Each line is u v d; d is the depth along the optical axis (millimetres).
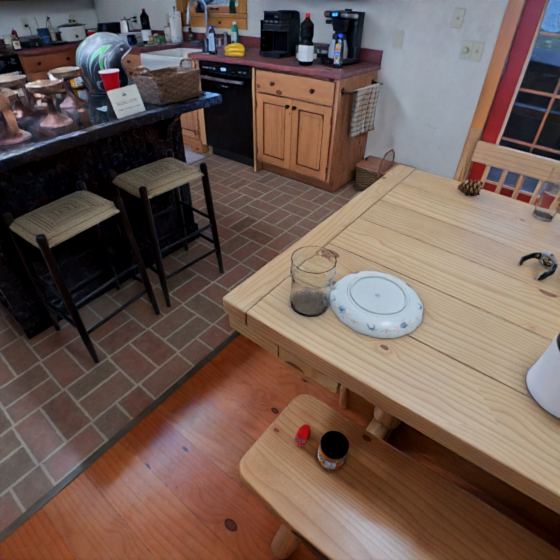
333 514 740
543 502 519
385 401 642
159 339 1691
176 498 1154
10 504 1106
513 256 969
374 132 2933
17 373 1511
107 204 1406
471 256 964
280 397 1467
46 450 1257
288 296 828
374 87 2518
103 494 1151
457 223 1099
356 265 922
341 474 807
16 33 3650
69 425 1338
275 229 2451
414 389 640
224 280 2032
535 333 749
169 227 2135
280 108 2668
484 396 627
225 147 3240
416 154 2807
